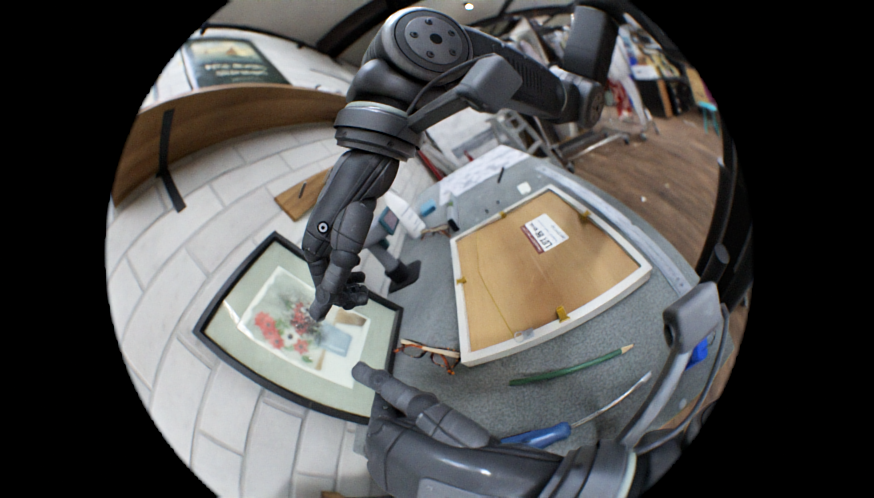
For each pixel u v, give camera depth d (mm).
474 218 509
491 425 148
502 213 386
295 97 322
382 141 94
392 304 393
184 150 95
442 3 952
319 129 576
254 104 210
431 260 493
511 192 484
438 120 86
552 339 184
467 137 2111
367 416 213
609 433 58
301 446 141
